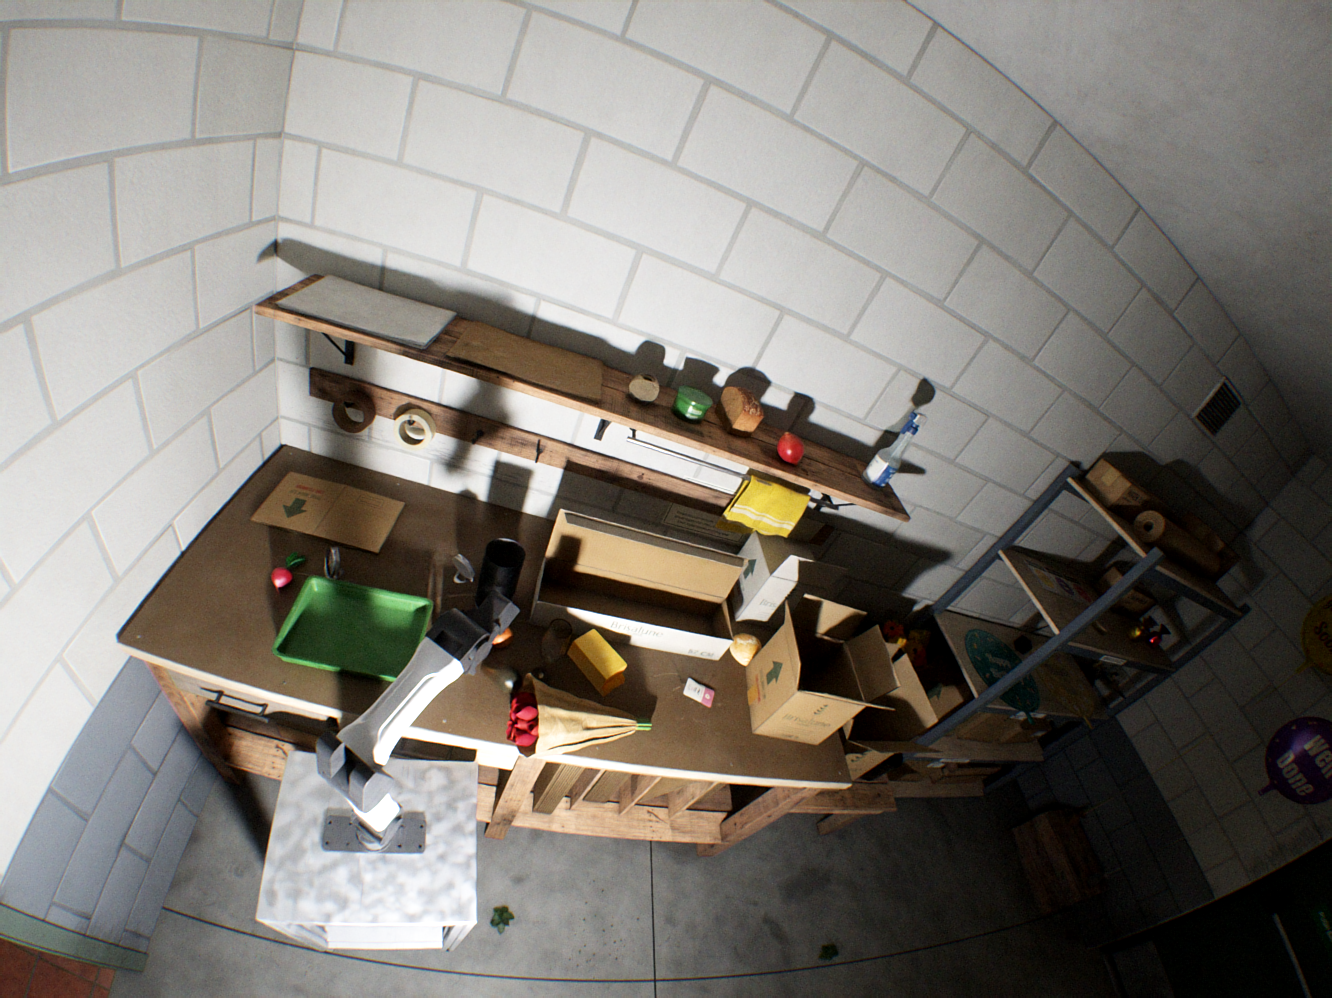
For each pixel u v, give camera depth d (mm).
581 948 1410
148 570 875
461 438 1397
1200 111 522
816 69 883
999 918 1973
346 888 742
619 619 1295
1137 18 438
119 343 648
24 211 374
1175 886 1681
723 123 953
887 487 1459
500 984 1239
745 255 1141
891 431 1479
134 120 490
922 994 1596
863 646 1332
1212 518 1837
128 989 750
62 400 553
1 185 322
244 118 731
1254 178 556
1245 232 730
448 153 952
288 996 970
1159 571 1251
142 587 861
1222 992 1296
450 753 1055
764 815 1499
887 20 810
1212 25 345
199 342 873
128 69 429
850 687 1300
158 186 604
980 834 2354
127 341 666
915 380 1370
